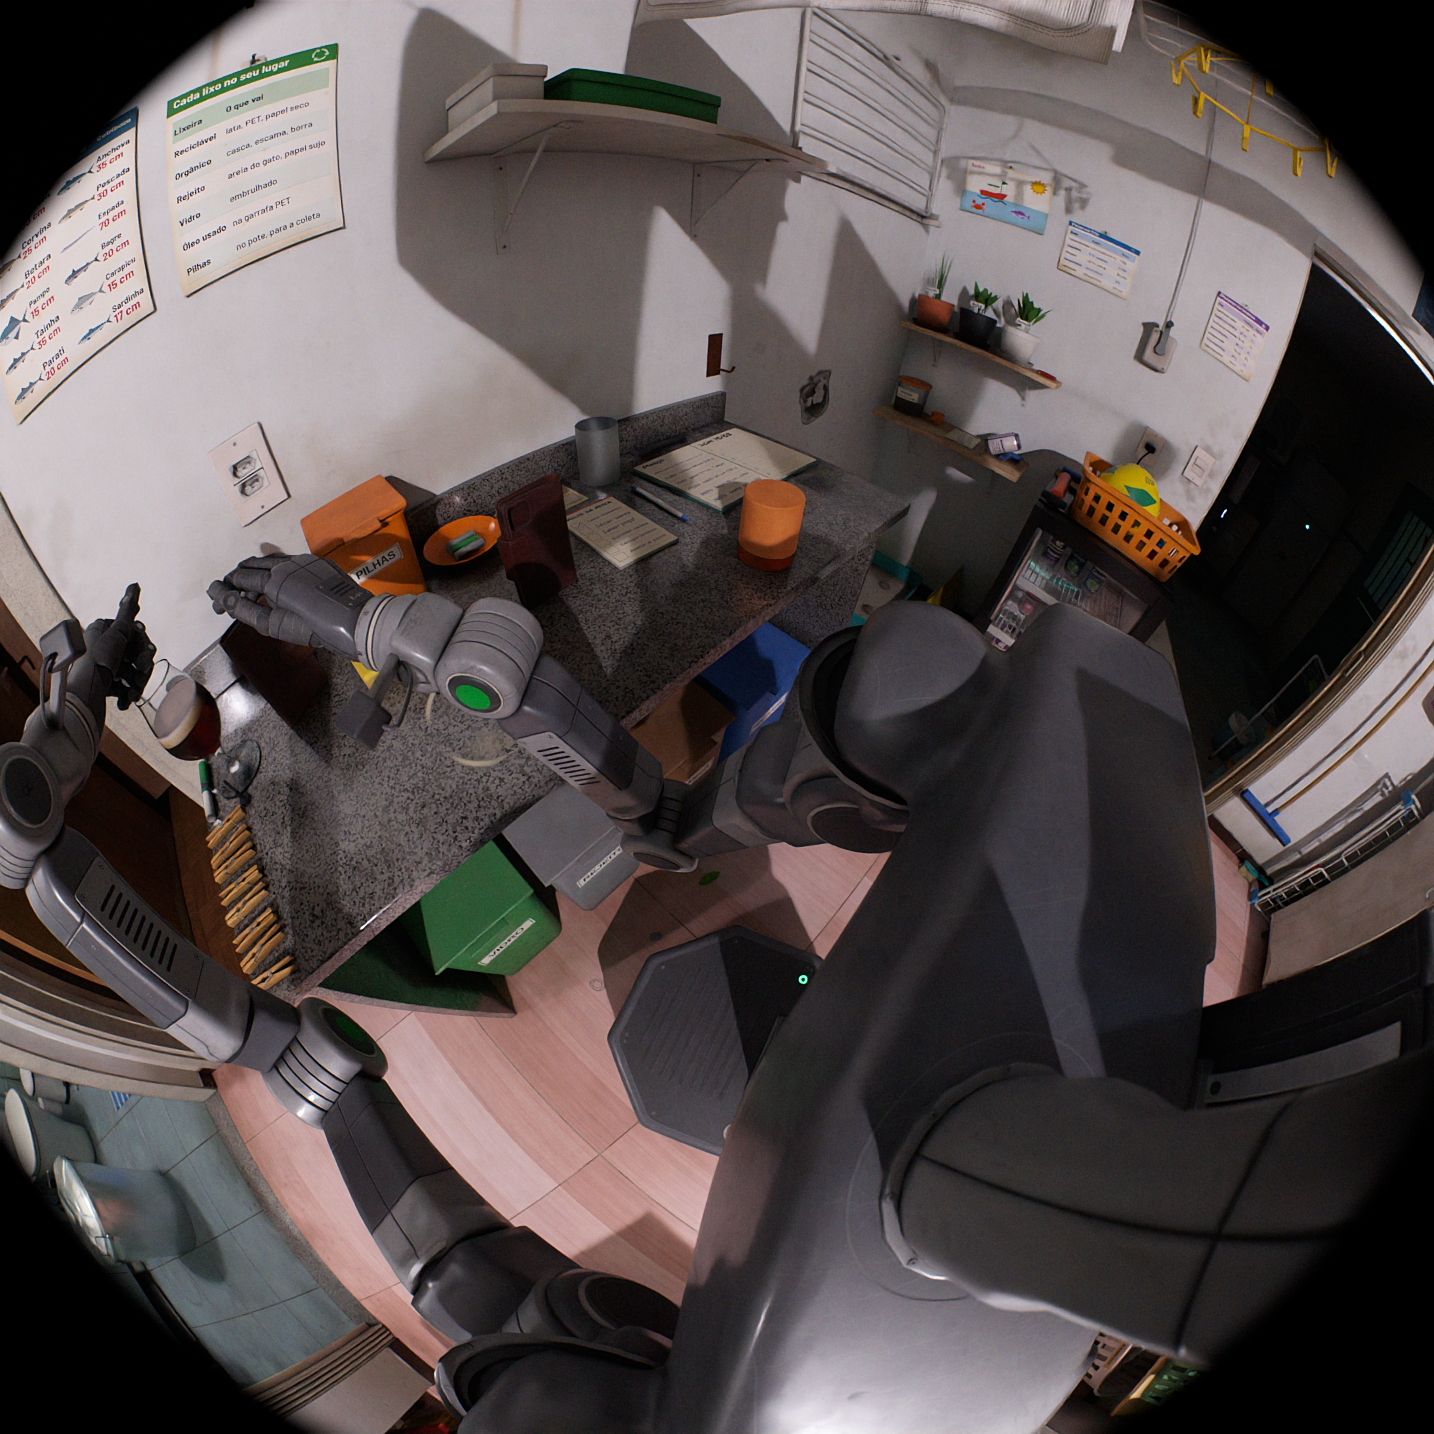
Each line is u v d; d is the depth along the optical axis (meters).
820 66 0.344
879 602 1.925
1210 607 2.506
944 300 1.155
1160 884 0.118
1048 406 1.157
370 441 0.495
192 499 0.321
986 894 0.121
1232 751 1.507
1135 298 0.692
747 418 1.074
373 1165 0.151
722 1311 0.057
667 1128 0.698
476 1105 0.835
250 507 0.394
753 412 1.075
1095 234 0.631
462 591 0.600
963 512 1.656
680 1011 0.850
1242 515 2.157
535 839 0.872
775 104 0.426
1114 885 0.120
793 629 1.245
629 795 0.417
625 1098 0.902
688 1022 0.837
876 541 0.914
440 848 0.392
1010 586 1.166
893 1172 0.074
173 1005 0.115
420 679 0.302
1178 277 0.530
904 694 0.206
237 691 0.474
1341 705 0.664
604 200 0.461
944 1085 0.088
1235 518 2.247
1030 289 0.926
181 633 0.385
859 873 1.295
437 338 0.468
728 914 1.214
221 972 0.168
